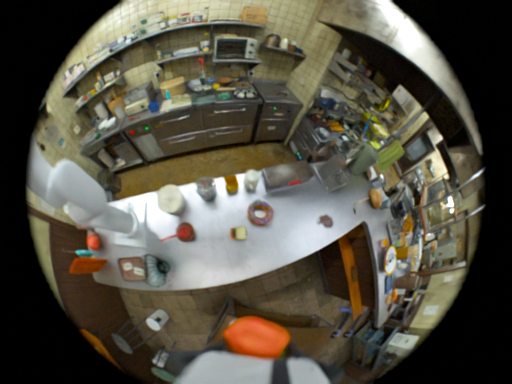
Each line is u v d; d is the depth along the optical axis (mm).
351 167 710
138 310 646
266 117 1417
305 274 1274
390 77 597
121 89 679
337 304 1103
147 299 782
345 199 631
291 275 1253
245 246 460
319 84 1011
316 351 477
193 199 496
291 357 51
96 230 304
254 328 94
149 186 1361
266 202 511
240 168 1693
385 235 589
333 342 749
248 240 472
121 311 462
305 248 491
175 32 461
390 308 316
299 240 502
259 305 1052
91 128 630
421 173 1998
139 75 691
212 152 1721
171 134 1176
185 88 1086
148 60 599
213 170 1615
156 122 954
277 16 521
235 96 1092
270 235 493
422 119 844
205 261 410
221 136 1494
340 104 1076
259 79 1325
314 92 1115
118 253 314
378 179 683
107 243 308
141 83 793
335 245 1047
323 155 1348
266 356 55
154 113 864
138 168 1415
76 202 90
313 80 1033
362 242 741
